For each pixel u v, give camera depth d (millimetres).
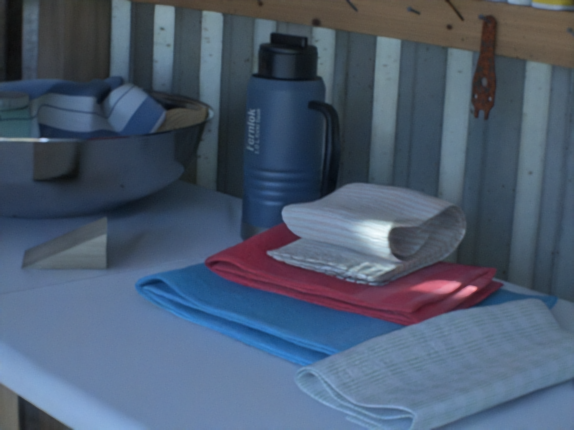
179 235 1629
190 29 1972
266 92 1542
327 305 1281
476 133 1600
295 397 1112
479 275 1345
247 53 1876
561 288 1498
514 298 1348
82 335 1240
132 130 1883
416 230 1338
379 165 1717
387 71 1685
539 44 1420
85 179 1572
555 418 1084
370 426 1041
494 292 1368
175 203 1798
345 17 1649
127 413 1057
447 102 1600
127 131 1890
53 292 1370
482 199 1574
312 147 1568
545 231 1537
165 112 1874
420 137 1639
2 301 1329
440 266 1380
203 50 1959
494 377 1079
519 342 1204
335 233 1312
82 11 2088
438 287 1296
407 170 1699
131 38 2139
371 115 1701
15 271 1438
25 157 1535
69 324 1270
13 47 2197
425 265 1361
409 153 1658
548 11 1403
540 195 1536
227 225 1690
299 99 1541
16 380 1162
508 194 1542
